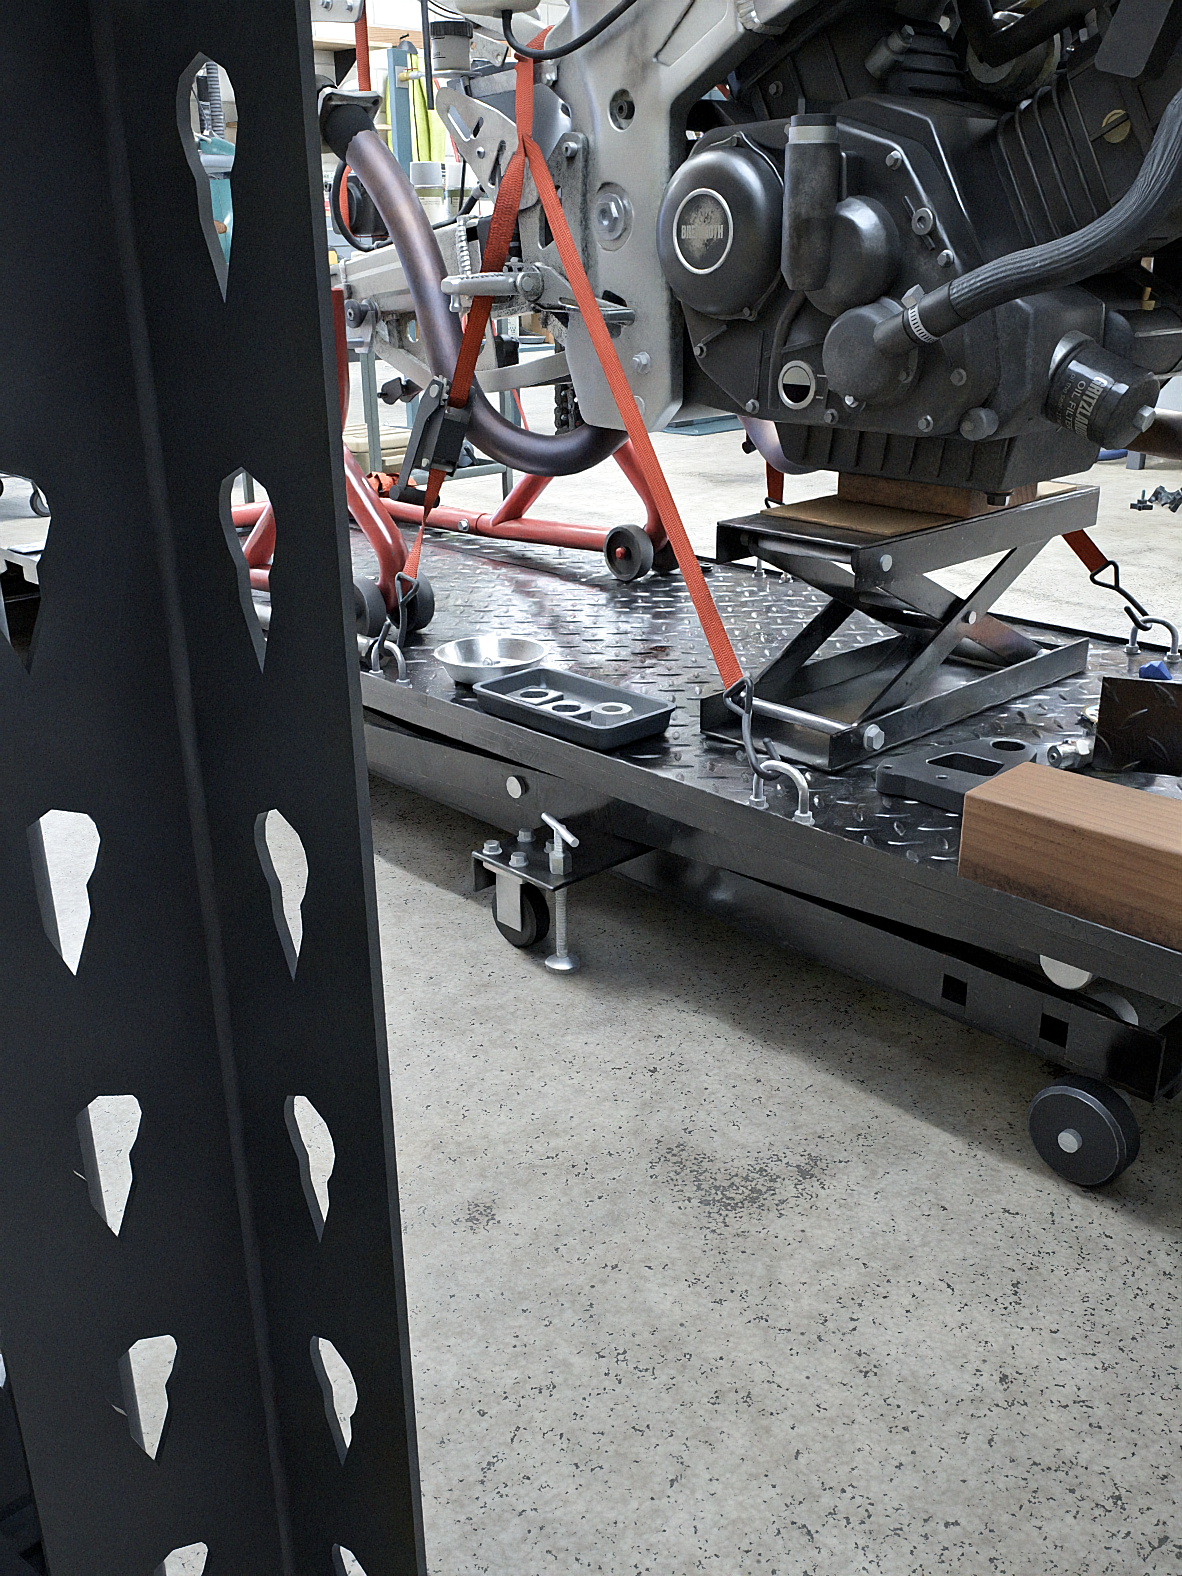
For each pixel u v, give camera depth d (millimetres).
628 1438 845
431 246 1460
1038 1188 1062
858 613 1774
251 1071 183
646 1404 870
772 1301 953
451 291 1346
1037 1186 1064
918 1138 1122
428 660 1596
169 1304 190
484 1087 1195
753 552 1302
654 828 1379
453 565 2058
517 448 1481
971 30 1190
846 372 1155
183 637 165
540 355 8469
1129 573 2956
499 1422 858
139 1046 176
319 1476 203
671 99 1245
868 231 1116
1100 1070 1107
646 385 1367
